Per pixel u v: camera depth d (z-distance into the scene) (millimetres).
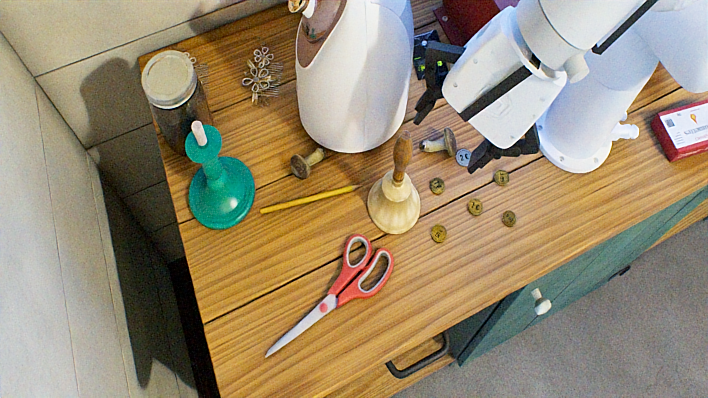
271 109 834
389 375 1447
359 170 791
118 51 853
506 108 539
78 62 835
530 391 1528
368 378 1443
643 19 571
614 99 678
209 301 705
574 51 467
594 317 1620
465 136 819
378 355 680
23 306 563
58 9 753
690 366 1564
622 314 1626
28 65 798
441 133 820
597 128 729
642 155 809
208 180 729
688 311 1633
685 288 1663
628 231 993
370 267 717
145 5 812
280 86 853
